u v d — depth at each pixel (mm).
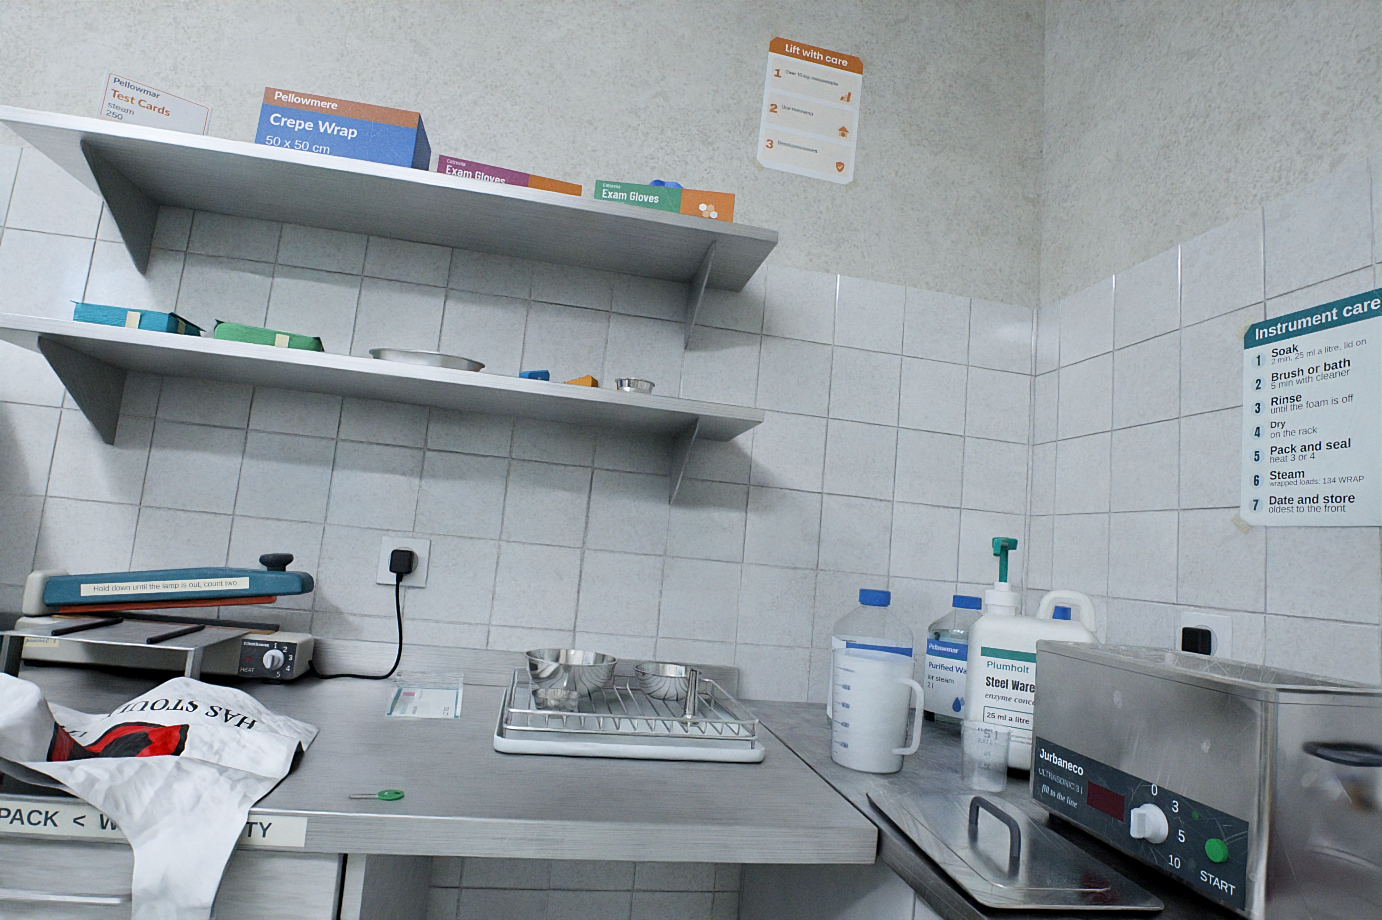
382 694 1116
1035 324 1553
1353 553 873
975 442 1499
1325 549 907
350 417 1278
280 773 726
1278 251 1015
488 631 1287
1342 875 564
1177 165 1225
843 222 1500
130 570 1192
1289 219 1003
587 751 897
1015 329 1543
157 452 1214
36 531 1167
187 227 1256
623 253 1293
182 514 1212
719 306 1424
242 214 1263
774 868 1155
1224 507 1061
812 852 730
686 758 921
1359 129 922
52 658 1042
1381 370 861
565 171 1401
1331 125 960
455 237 1288
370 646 1227
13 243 1201
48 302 1203
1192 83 1207
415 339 1311
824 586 1409
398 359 1127
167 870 592
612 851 694
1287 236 1004
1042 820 809
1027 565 1495
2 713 651
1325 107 970
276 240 1282
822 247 1486
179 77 1284
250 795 658
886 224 1518
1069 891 606
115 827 618
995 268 1557
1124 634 1222
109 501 1193
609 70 1437
